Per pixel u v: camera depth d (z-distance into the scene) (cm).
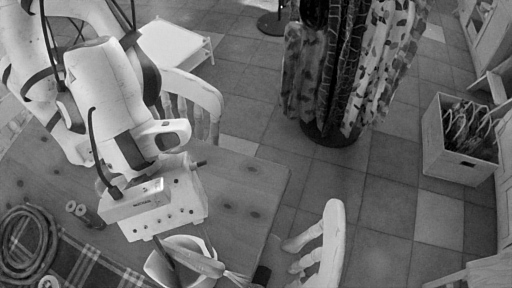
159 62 190.8
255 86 205.0
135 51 44.9
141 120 35.7
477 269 86.0
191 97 93.4
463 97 194.8
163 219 40.0
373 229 143.6
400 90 199.4
